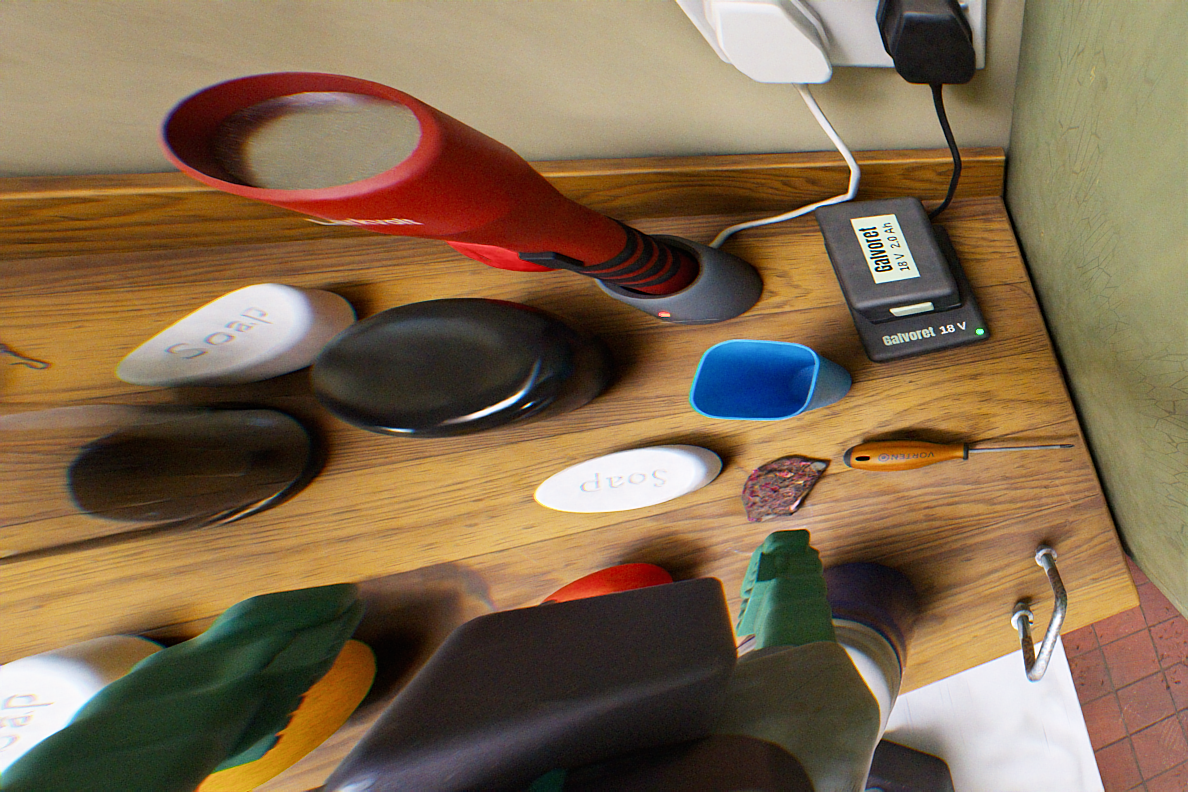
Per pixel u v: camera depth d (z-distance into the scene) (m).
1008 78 0.277
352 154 0.143
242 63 0.180
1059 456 0.369
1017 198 0.377
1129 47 0.143
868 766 0.071
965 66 0.223
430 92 0.209
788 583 0.136
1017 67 0.269
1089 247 0.238
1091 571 0.354
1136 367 0.224
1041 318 0.394
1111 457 0.333
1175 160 0.137
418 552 0.260
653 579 0.259
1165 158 0.142
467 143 0.153
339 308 0.265
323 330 0.260
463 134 0.153
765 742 0.061
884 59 0.235
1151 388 0.213
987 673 0.471
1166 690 1.171
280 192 0.131
